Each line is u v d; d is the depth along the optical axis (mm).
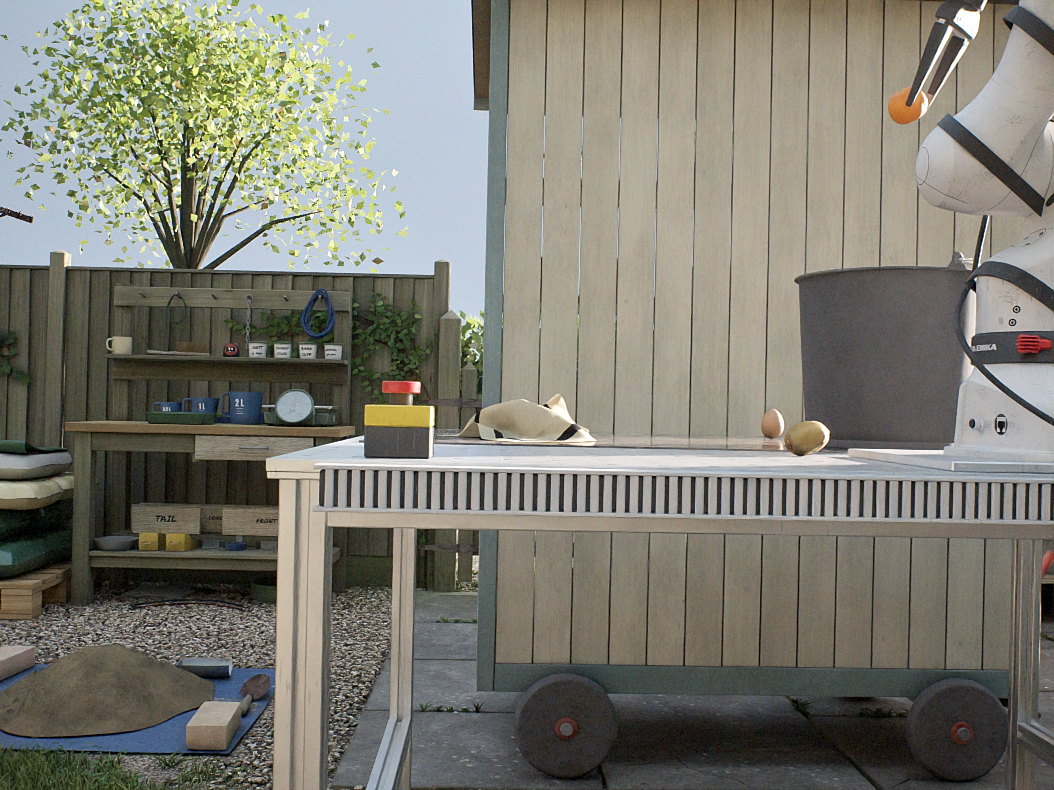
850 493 995
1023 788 2298
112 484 4828
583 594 2562
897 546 2582
